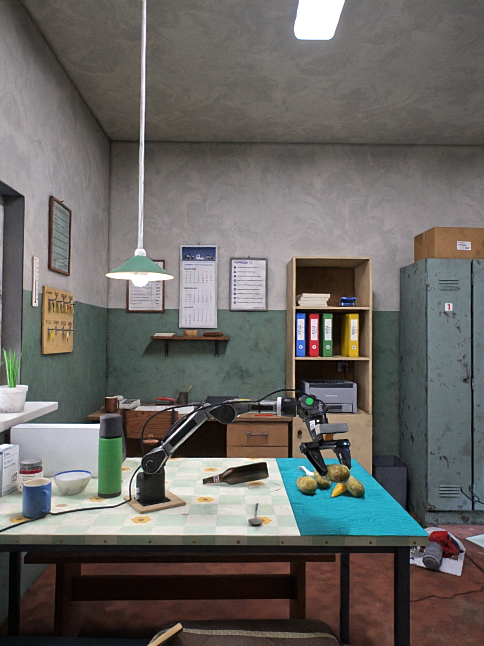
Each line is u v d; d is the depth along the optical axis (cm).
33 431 176.1
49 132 257.8
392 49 257.4
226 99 313.1
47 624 209.3
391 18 232.5
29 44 232.1
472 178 383.2
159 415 290.6
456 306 328.0
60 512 139.6
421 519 332.0
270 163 381.8
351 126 351.4
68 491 156.3
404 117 336.4
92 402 340.0
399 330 379.5
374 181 382.3
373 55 263.0
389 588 241.9
